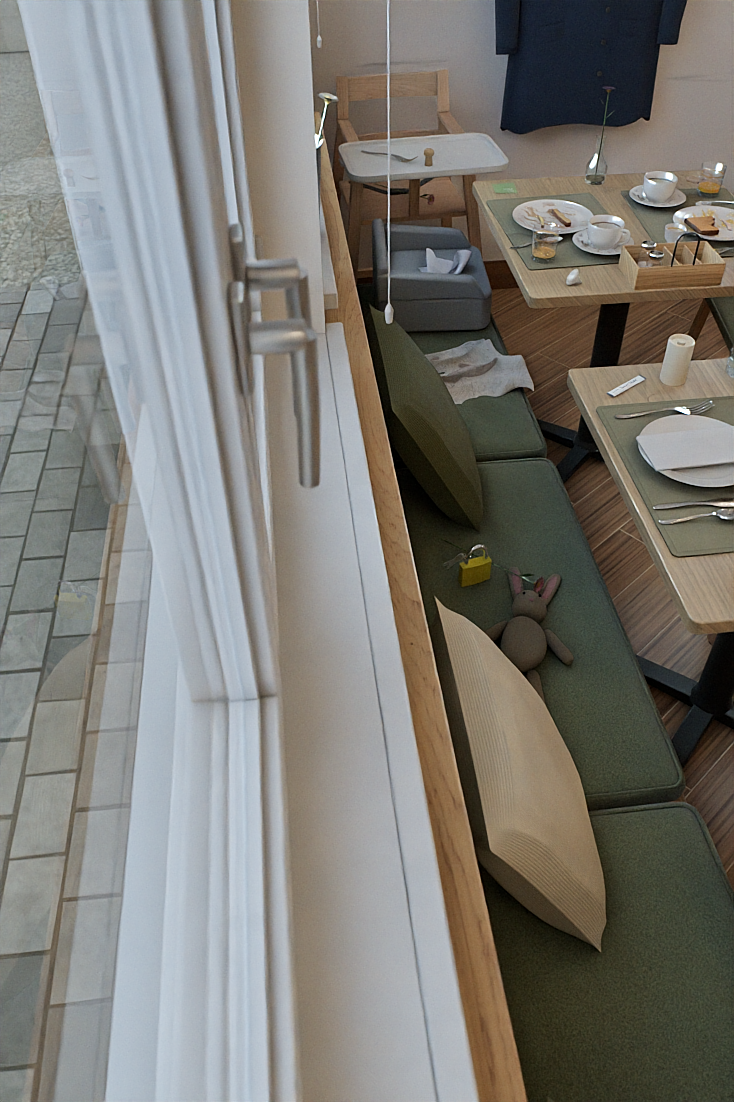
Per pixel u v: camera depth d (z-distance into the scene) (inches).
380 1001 26.71
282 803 27.35
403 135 117.90
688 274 80.55
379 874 29.63
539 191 97.71
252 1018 22.35
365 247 136.33
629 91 121.06
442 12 115.28
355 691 35.14
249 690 29.29
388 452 51.14
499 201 95.52
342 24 115.00
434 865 29.85
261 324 22.06
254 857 25.51
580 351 129.13
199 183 18.43
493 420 86.14
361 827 30.89
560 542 73.74
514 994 48.07
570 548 73.25
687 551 56.04
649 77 120.89
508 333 133.03
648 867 53.19
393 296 94.61
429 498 78.00
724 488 60.44
